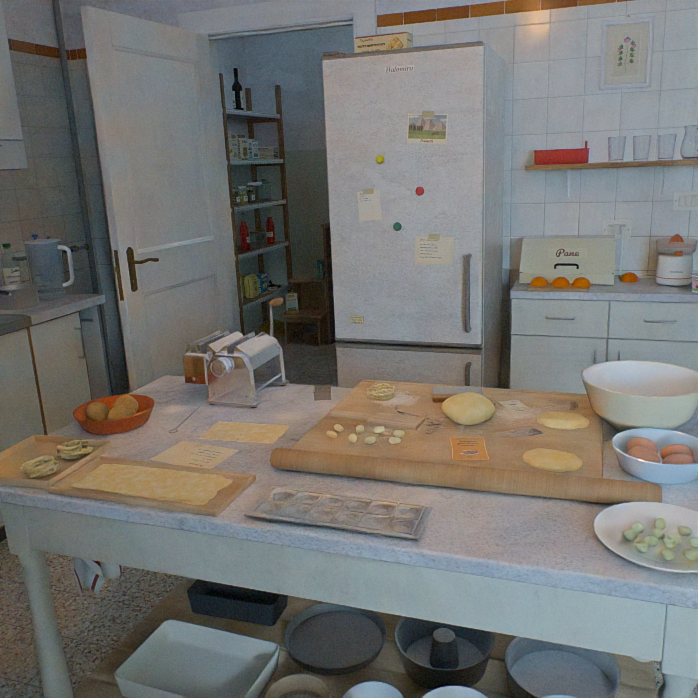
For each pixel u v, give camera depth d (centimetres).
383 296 272.2
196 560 126.7
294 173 562.7
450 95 244.5
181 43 322.3
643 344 272.0
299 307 581.9
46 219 360.1
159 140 313.8
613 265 284.3
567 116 299.1
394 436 143.7
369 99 254.0
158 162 314.2
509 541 106.6
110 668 169.2
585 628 105.0
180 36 321.3
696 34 276.1
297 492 122.4
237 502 122.5
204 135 343.0
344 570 116.6
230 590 195.1
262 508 118.1
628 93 289.2
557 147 303.6
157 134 312.3
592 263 287.3
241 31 336.4
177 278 331.7
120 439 153.5
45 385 284.7
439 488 124.6
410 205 259.3
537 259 295.3
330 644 174.0
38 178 353.6
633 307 269.6
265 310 598.1
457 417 146.5
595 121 296.0
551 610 106.0
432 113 247.9
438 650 162.8
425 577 111.8
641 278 297.6
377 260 269.1
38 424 282.1
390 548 106.7
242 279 534.8
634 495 113.4
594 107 294.8
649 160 293.2
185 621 185.6
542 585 105.4
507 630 109.5
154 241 316.3
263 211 580.3
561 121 300.4
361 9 314.1
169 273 326.1
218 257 361.0
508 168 312.5
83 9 271.5
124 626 222.3
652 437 135.3
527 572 100.2
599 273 284.3
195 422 161.9
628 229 302.1
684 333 266.0
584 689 156.0
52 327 286.8
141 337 311.5
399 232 263.4
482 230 254.3
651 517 110.1
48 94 357.2
